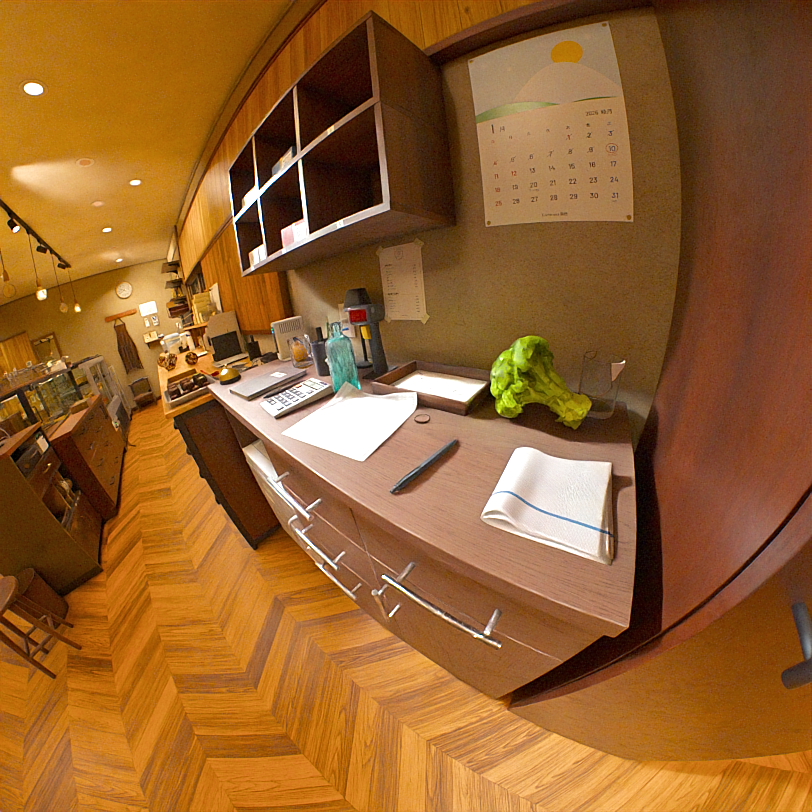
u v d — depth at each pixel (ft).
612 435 1.165
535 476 0.961
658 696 0.390
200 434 2.845
